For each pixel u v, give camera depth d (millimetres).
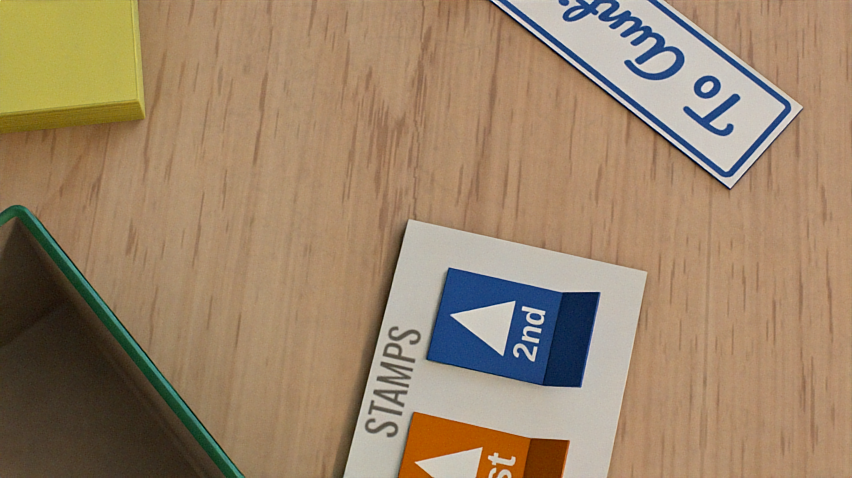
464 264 371
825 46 394
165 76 388
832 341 369
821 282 373
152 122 384
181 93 387
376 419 358
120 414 357
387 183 380
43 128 383
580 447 357
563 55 391
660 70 390
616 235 376
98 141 382
